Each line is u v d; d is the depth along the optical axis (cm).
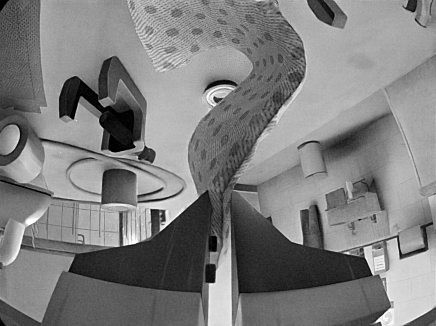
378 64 17.0
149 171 34.1
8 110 16.1
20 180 18.1
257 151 31.7
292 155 262.2
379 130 200.4
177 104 21.1
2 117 16.6
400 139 179.3
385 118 194.8
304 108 23.4
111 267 5.4
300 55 8.6
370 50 15.6
